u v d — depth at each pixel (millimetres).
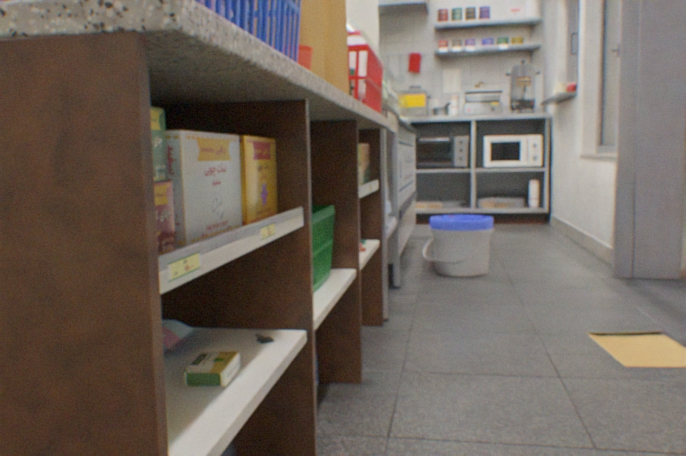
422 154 5546
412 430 1325
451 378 1629
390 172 2764
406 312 2326
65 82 458
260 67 638
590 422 1345
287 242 1012
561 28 4807
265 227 794
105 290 471
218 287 1042
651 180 2795
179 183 630
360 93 1789
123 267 466
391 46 5722
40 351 486
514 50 5455
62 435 491
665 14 2712
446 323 2163
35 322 484
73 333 480
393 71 5743
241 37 574
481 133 5649
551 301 2449
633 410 1403
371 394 1530
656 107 2759
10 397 496
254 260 1026
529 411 1409
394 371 1691
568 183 4371
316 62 1130
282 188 1004
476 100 5232
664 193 2792
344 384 1602
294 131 990
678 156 2765
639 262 2842
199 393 758
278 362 867
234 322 1044
